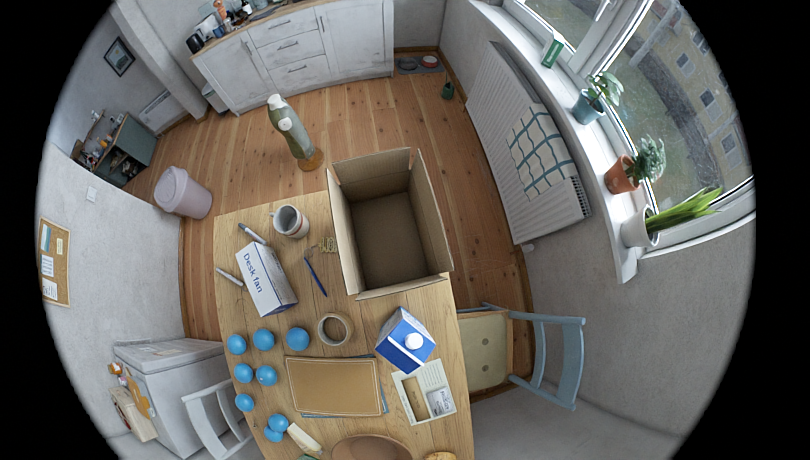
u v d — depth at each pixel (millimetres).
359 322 595
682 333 197
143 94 1022
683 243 281
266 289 502
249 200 1472
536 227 1012
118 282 596
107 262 522
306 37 1157
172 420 377
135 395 264
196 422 373
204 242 1387
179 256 1306
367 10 1056
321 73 1535
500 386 1156
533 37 761
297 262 636
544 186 885
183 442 339
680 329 213
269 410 504
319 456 462
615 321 560
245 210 676
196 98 1491
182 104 1369
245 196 1481
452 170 1528
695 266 196
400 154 482
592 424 430
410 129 1614
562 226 813
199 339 1187
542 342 648
